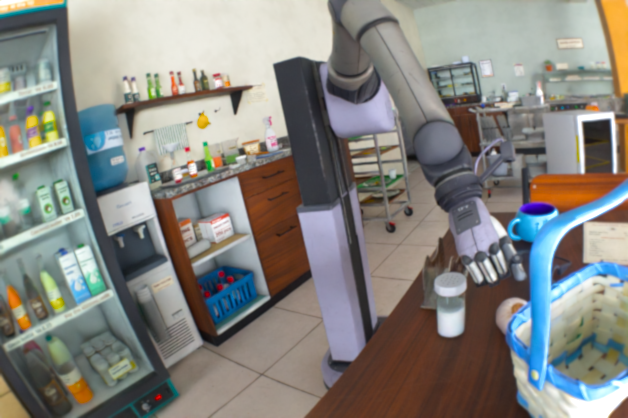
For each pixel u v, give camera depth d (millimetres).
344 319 1060
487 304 484
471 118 5096
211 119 2263
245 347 1726
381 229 3063
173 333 1618
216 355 1683
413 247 2542
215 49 2256
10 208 810
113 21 1606
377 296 1988
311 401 1260
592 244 531
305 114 914
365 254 1223
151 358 1225
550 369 199
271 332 1833
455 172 402
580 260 501
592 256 493
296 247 2215
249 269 2051
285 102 923
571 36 4011
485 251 349
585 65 4044
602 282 292
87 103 1552
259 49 2601
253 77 2561
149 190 1551
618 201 195
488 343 398
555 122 2110
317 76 945
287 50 2868
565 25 4001
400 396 355
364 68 701
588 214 186
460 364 378
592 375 261
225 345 1768
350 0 477
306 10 3079
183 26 2022
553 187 813
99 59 1576
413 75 432
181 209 2067
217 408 1277
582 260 499
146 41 1814
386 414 332
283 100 923
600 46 3723
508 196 3128
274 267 2056
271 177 2044
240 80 2458
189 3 2035
